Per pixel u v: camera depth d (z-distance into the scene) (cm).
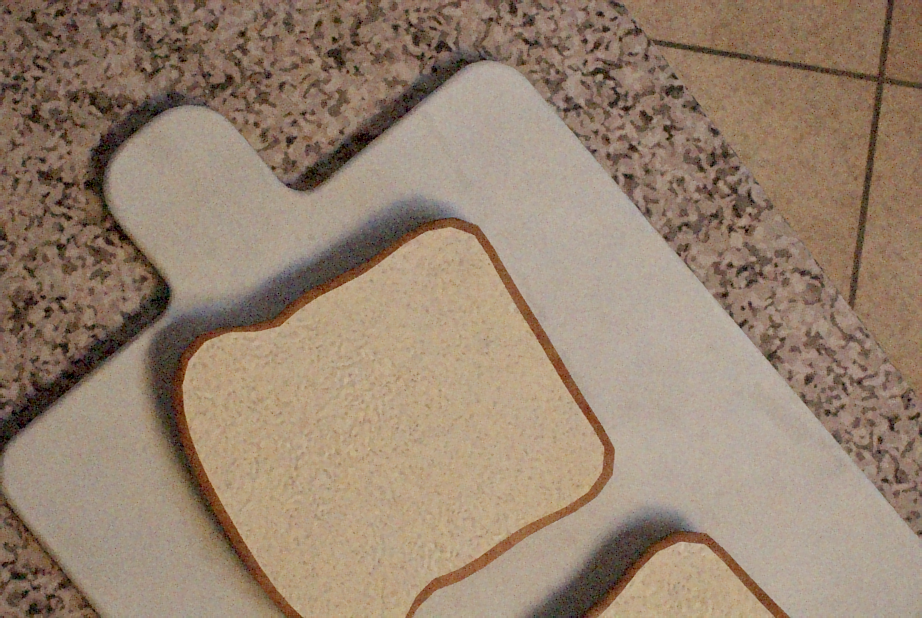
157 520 74.4
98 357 75.9
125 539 74.3
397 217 76.0
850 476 75.6
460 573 73.3
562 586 74.7
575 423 74.1
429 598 74.5
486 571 74.7
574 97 77.7
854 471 75.6
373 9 77.7
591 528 75.0
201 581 74.2
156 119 76.1
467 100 76.6
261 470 73.4
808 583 75.1
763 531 75.2
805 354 76.9
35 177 76.5
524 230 76.1
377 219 75.9
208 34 77.4
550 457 73.9
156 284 76.3
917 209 169.9
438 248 74.6
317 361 74.0
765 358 76.2
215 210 75.7
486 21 77.9
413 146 76.3
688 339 75.9
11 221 76.3
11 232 76.3
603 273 76.0
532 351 74.3
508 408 74.0
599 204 76.3
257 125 77.1
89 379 74.9
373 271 74.4
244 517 73.2
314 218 75.8
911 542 75.4
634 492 75.2
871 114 170.7
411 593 73.2
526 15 77.9
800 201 169.6
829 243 169.3
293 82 77.3
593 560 74.9
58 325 75.9
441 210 76.1
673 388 75.7
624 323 75.9
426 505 73.5
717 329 76.0
